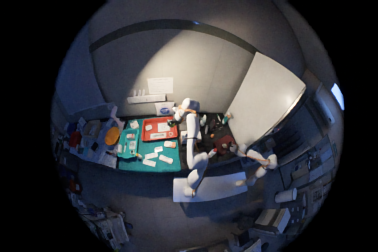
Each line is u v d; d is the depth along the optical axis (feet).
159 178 4.369
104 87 1.871
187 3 0.777
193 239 2.057
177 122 2.059
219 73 2.930
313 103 2.158
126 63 1.729
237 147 2.120
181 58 2.252
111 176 3.178
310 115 2.649
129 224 1.589
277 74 1.511
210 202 3.972
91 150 1.641
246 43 1.922
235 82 3.358
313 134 2.293
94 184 1.932
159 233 1.955
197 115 1.521
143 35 1.282
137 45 1.453
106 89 1.983
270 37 1.448
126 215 1.980
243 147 1.969
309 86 2.229
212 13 1.115
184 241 1.867
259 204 3.730
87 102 1.588
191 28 1.505
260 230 1.396
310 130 2.671
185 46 1.955
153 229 2.045
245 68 2.812
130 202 2.740
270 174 5.509
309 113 2.750
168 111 3.704
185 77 2.839
